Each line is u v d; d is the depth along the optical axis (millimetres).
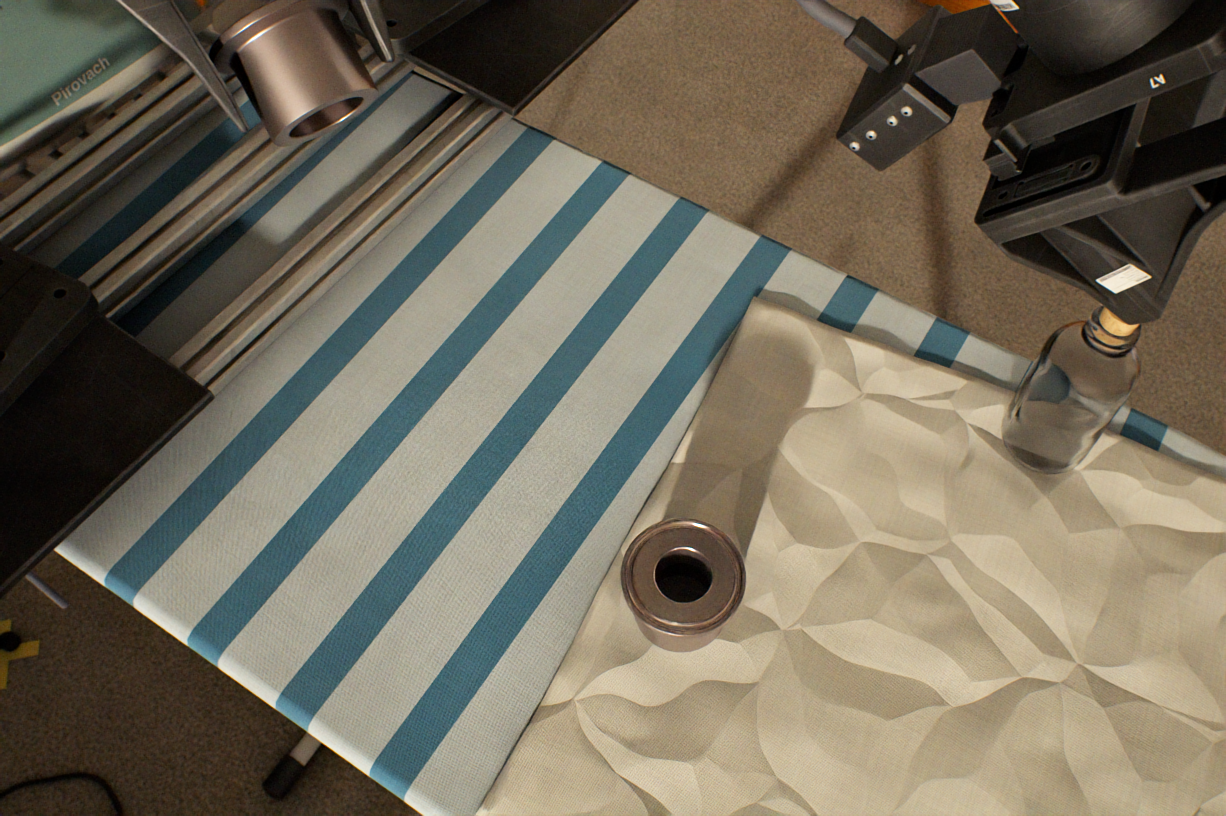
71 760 1276
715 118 1828
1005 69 363
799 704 440
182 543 481
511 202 586
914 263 1662
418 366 530
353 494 493
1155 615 460
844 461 500
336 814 1243
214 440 509
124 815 1243
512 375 527
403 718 440
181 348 511
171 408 487
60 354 502
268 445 507
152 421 483
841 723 436
